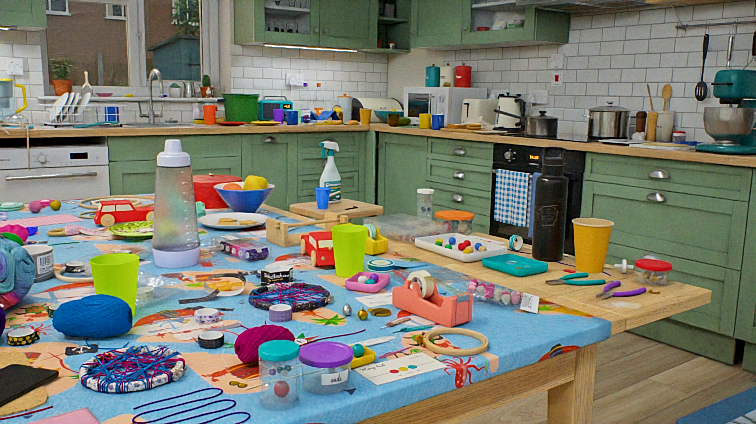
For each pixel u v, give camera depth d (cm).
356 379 90.2
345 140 464.7
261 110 473.0
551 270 149.4
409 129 434.1
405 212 452.6
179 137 393.6
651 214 306.8
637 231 313.3
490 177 385.2
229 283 133.8
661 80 357.4
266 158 430.4
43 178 346.7
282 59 489.5
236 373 91.3
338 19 477.0
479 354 99.7
